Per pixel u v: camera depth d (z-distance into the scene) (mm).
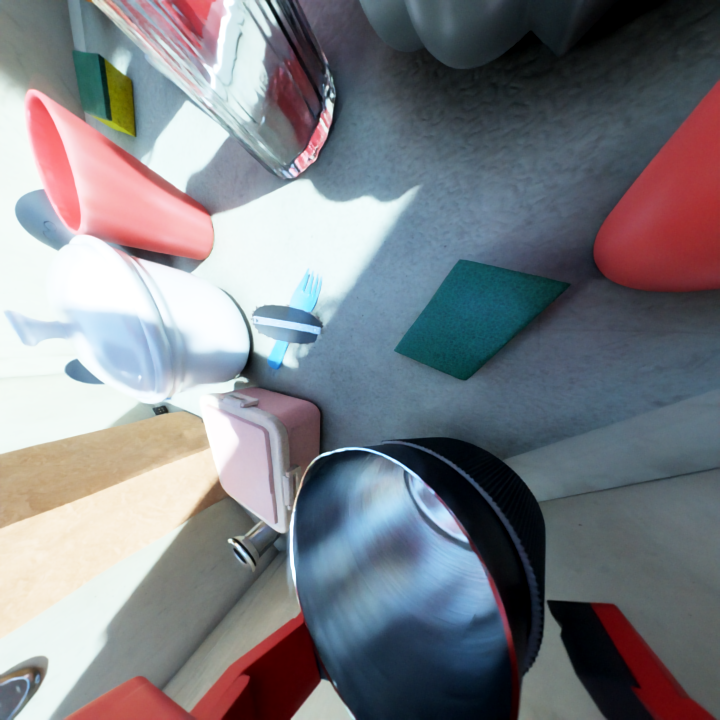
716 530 80
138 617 293
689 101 71
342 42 114
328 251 158
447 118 103
